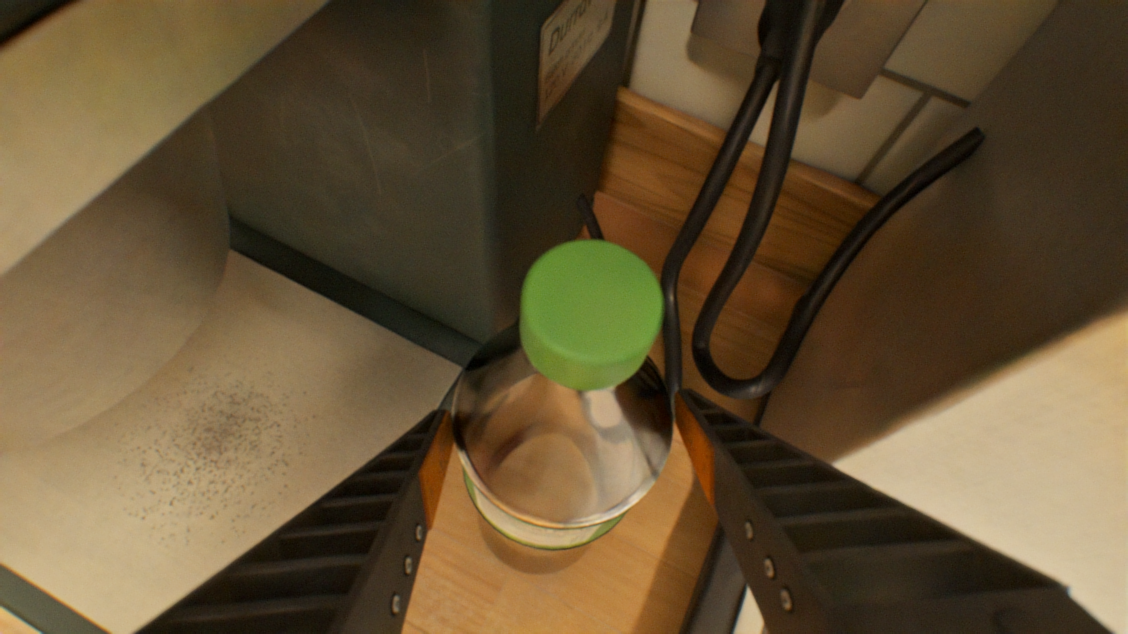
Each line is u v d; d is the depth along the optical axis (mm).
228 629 92
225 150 285
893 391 188
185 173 131
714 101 350
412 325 341
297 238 335
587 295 115
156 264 131
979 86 278
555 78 219
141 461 290
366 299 346
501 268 267
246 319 330
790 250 399
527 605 309
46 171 68
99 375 139
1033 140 176
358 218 278
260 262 350
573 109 259
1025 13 248
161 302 142
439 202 233
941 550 94
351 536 113
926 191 246
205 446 296
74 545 271
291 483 292
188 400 306
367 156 230
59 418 142
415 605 305
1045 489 167
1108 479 152
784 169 181
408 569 120
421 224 254
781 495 115
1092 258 125
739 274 216
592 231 358
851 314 265
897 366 193
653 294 117
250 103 239
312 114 224
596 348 110
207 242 155
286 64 206
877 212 236
